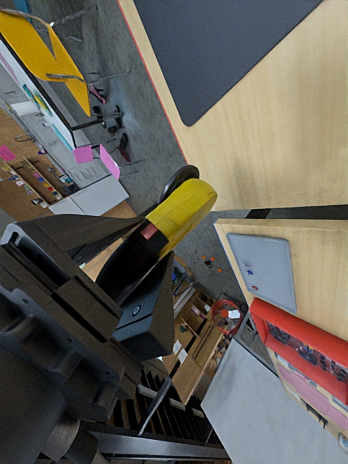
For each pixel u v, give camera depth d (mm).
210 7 151
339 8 108
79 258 77
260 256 352
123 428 2693
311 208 874
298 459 1246
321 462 1190
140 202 3288
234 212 1360
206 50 175
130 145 1941
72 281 50
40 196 2885
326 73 129
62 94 2472
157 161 1728
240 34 148
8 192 2751
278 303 430
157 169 1845
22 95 2376
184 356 3545
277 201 236
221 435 1544
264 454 1342
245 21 141
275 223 279
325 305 308
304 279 303
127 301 105
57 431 52
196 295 4521
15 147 2752
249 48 150
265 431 1433
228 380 1860
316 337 360
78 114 2539
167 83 237
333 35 116
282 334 558
